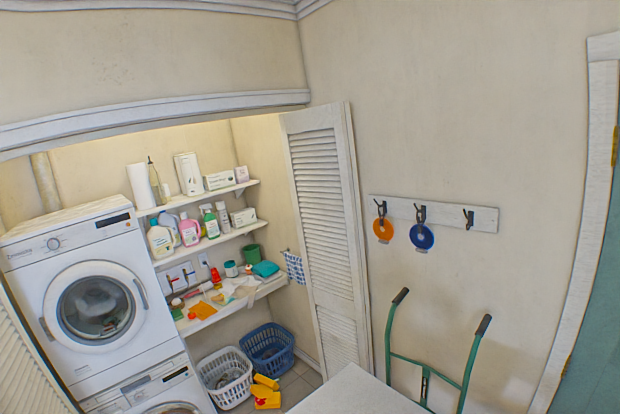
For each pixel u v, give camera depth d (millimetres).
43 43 680
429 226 1099
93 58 790
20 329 746
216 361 2277
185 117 1059
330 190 1292
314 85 1344
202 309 1771
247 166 2101
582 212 668
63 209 1477
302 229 1505
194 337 2127
